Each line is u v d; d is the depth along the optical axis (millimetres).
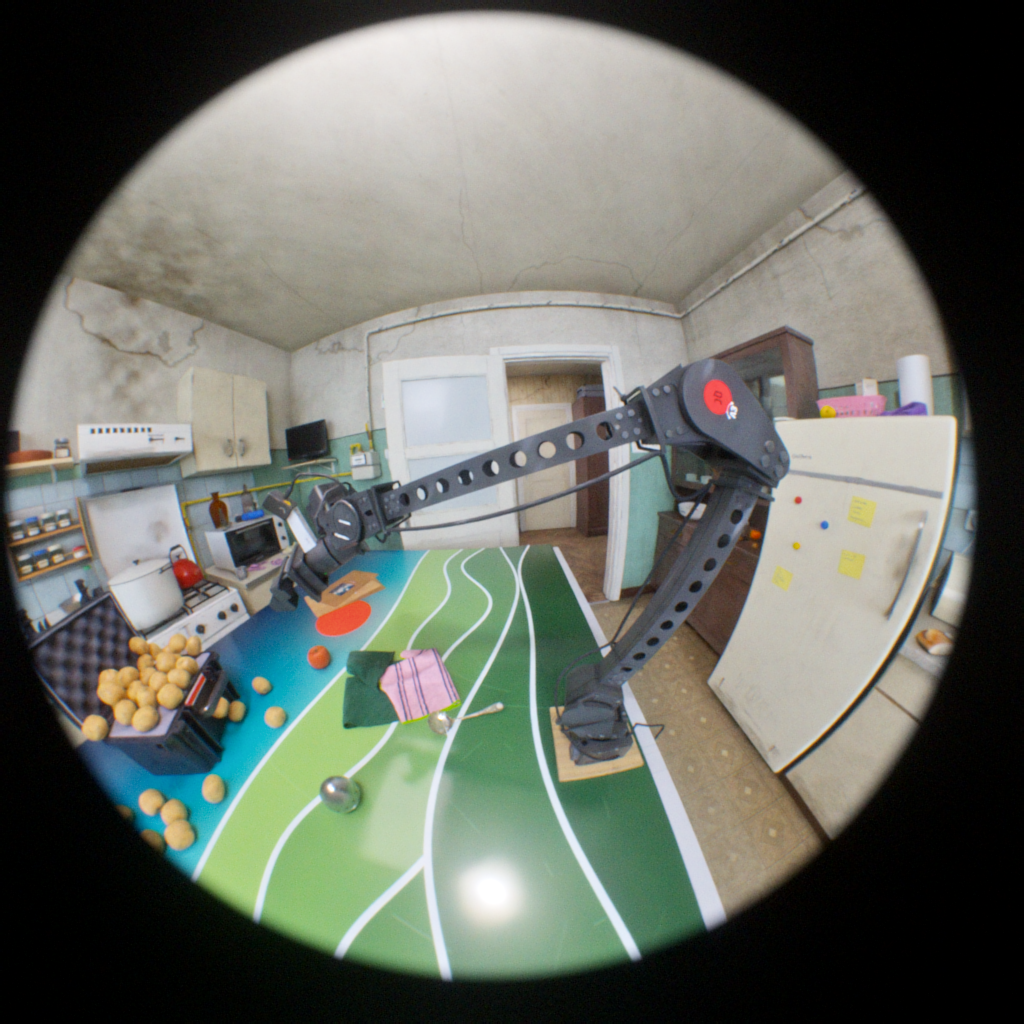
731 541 147
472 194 520
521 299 1314
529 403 3376
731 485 144
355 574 985
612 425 168
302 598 750
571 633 555
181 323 473
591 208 559
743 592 713
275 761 165
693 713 610
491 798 182
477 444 1426
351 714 306
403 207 536
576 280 1143
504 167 388
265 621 567
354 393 1521
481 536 1546
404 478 1367
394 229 651
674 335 1258
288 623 583
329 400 1542
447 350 1426
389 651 525
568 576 866
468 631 610
